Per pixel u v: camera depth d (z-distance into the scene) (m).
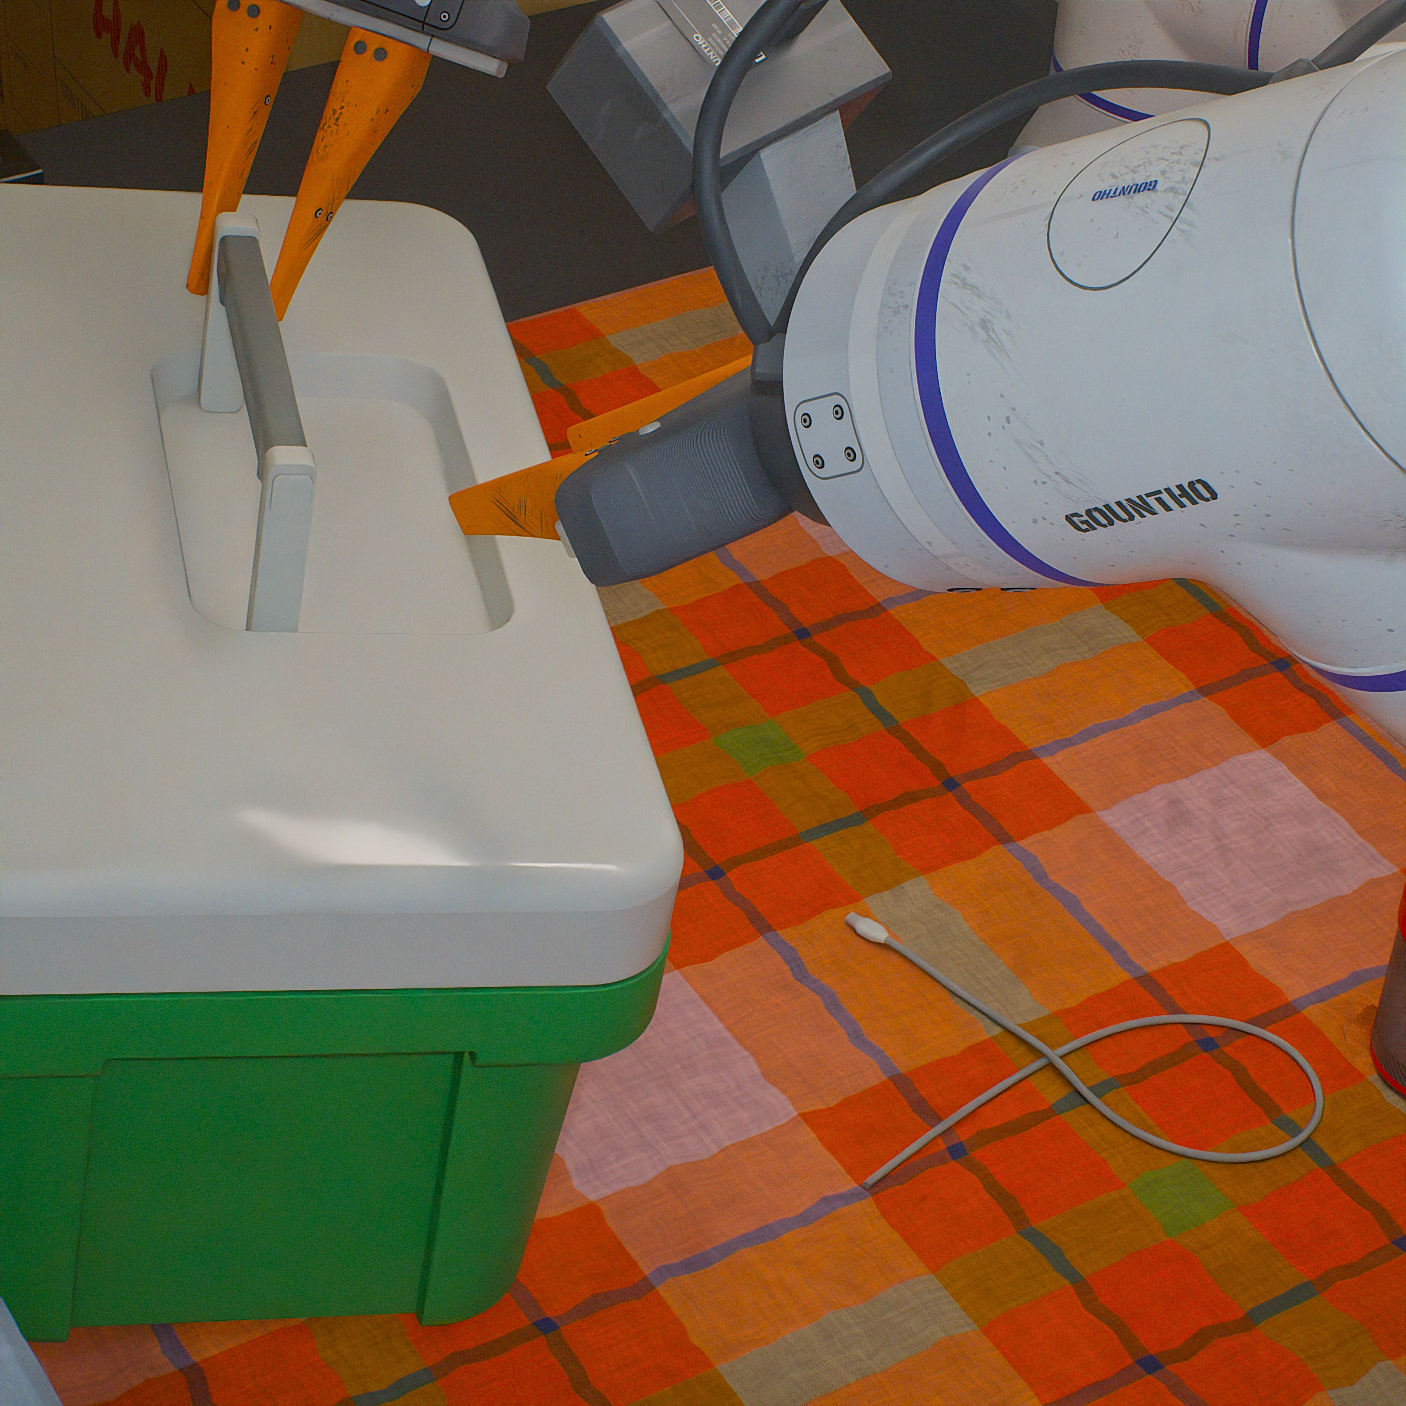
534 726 0.991
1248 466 0.656
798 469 0.791
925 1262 1.366
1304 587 0.691
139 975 0.918
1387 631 0.697
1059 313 0.680
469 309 1.190
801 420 0.753
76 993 0.917
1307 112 0.642
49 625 0.990
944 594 1.729
